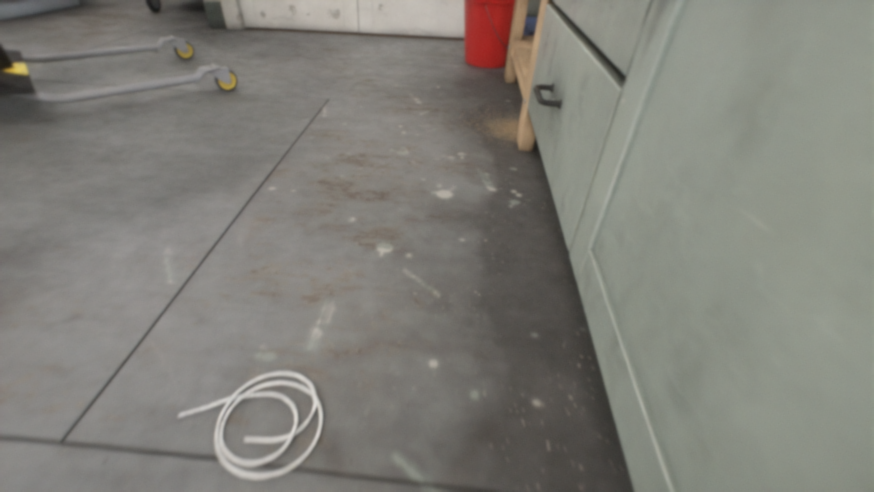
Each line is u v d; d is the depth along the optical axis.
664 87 0.380
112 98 1.396
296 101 1.420
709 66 0.314
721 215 0.286
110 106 1.341
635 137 0.433
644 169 0.407
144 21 2.337
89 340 0.622
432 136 1.225
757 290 0.248
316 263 0.773
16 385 0.562
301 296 0.706
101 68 1.645
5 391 0.555
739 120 0.276
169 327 0.645
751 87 0.268
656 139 0.387
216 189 0.964
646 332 0.376
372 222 0.879
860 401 0.186
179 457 0.494
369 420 0.538
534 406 0.560
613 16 0.509
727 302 0.273
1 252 0.771
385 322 0.668
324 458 0.498
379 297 0.710
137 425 0.523
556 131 0.750
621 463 0.504
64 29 2.112
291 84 1.558
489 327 0.666
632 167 0.434
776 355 0.231
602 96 0.525
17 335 0.626
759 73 0.262
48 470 0.480
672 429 0.322
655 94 0.396
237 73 1.647
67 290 0.700
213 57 1.815
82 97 1.224
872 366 0.182
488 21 1.670
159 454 0.497
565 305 0.709
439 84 1.604
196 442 0.508
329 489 0.472
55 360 0.593
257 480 0.477
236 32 2.195
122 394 0.555
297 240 0.824
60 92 1.422
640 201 0.410
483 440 0.522
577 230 0.583
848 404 0.191
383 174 1.040
